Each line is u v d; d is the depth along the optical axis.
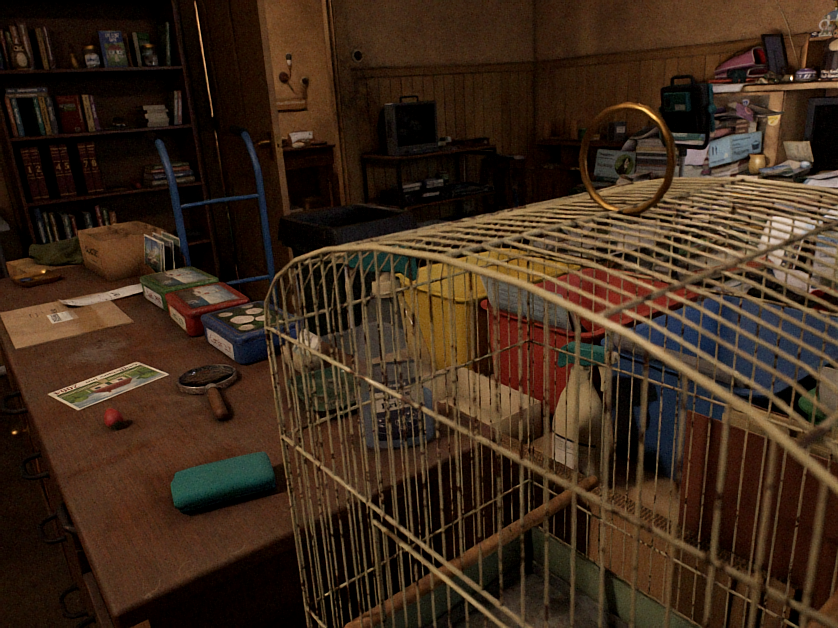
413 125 4.311
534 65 5.373
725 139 3.571
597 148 4.643
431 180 4.531
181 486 0.694
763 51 3.698
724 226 3.464
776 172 3.420
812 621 0.365
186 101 3.542
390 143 4.299
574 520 0.255
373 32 4.453
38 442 1.252
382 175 4.739
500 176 5.316
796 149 3.518
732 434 0.765
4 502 2.136
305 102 6.263
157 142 1.993
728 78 3.780
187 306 1.233
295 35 6.075
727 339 1.339
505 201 5.413
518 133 5.445
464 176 5.089
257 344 1.075
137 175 3.732
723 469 0.198
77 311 1.415
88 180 3.354
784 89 3.407
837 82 3.206
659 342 1.221
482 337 1.478
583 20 4.917
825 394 0.840
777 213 0.346
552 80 5.269
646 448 1.111
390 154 4.329
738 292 0.249
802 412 1.023
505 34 5.142
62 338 1.254
